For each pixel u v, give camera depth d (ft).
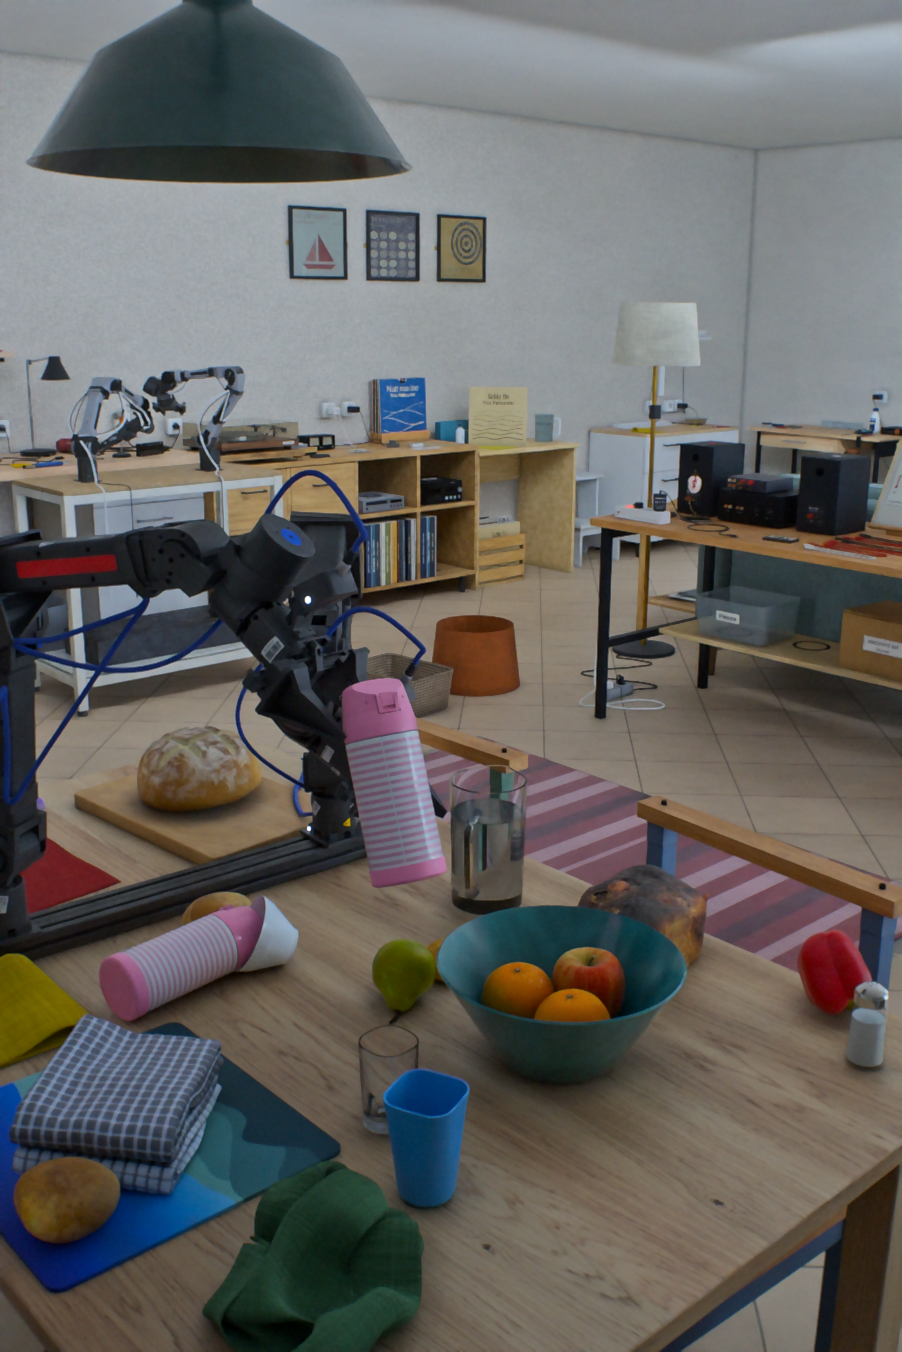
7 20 15.574
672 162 26.695
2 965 4.783
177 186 19.647
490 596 22.903
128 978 4.515
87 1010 4.678
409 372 23.324
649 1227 3.582
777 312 28.726
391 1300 3.139
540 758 14.714
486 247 23.898
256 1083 4.224
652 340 17.631
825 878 5.104
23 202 18.163
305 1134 3.963
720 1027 4.591
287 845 5.887
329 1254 3.295
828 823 12.936
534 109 22.906
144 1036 4.124
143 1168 3.652
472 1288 3.354
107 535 4.427
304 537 4.244
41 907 5.469
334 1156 3.876
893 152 26.043
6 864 4.799
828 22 15.537
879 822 12.963
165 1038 4.112
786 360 28.779
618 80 19.845
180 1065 3.946
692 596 20.245
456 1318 3.252
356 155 4.637
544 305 25.155
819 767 14.508
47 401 19.012
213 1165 3.814
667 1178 3.788
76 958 5.051
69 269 18.811
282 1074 4.299
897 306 26.598
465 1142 3.952
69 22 15.733
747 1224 3.593
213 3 4.024
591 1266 3.434
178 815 6.282
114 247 19.193
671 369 27.991
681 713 16.409
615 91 20.879
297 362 21.724
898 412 27.012
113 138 3.762
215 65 3.805
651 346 17.646
